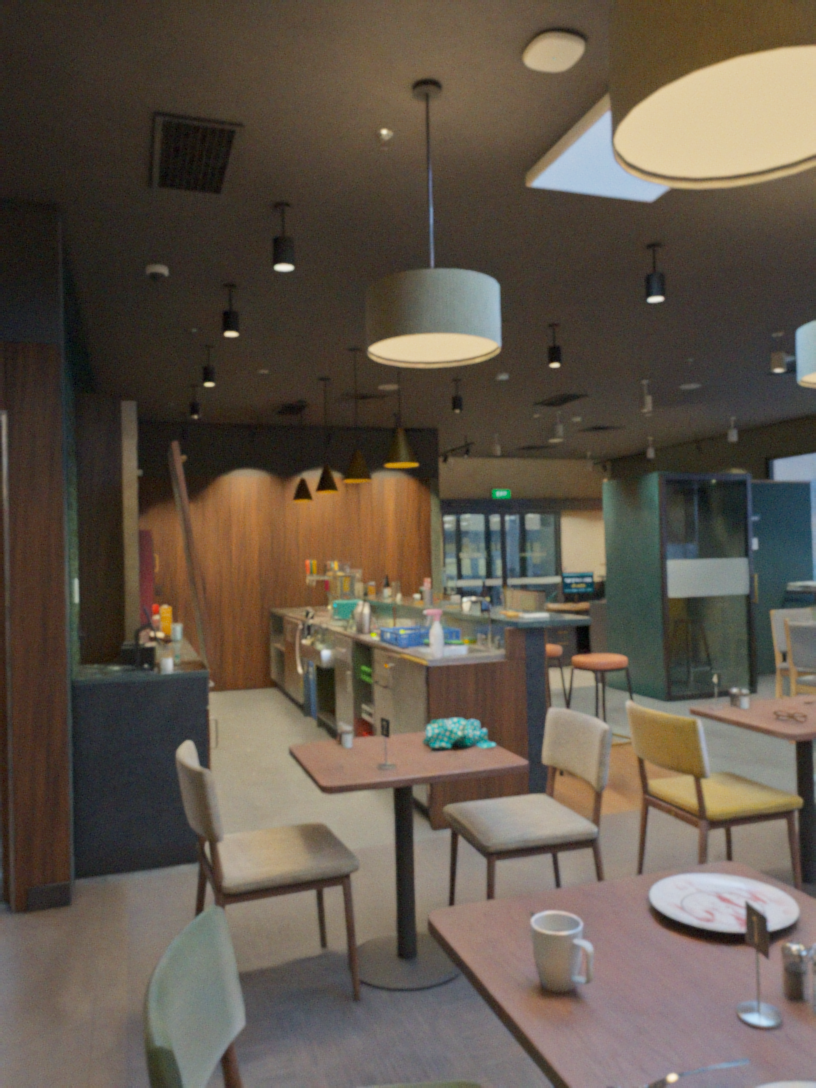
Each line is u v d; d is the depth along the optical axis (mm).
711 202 3779
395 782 2684
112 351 6145
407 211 3791
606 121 2945
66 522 3761
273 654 9549
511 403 8663
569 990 1354
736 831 4308
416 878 3785
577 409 9126
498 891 3616
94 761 3912
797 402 9041
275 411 8702
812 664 6038
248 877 2623
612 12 1356
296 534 9680
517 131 3100
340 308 5231
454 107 2924
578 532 13893
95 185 3455
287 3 2357
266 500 9580
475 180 3496
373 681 5354
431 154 3260
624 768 5615
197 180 3407
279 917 3409
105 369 6705
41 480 3590
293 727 7272
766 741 6298
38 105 2846
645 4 1260
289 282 4718
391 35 2513
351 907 2754
